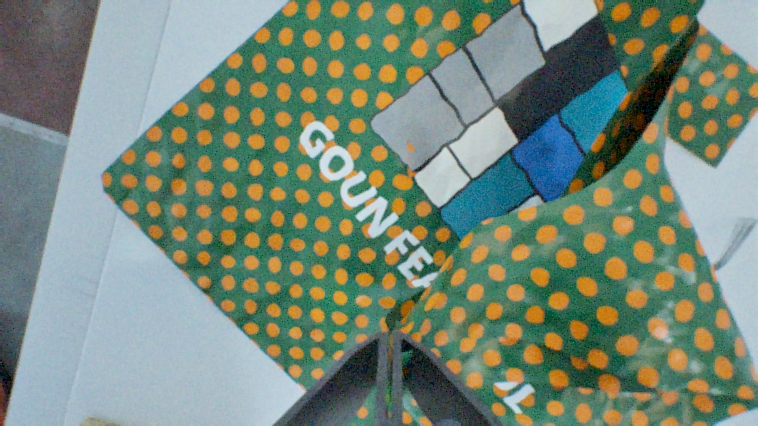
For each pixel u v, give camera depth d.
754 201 0.212
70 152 0.195
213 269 0.204
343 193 0.190
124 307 0.209
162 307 0.210
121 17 0.184
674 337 0.142
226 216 0.199
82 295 0.209
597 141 0.157
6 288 1.044
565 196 0.152
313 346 0.212
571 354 0.155
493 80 0.182
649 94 0.181
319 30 0.177
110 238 0.204
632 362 0.143
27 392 0.219
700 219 0.213
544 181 0.200
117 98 0.191
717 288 0.150
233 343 0.215
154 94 0.188
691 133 0.200
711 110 0.198
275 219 0.199
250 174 0.196
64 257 0.205
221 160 0.193
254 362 0.218
